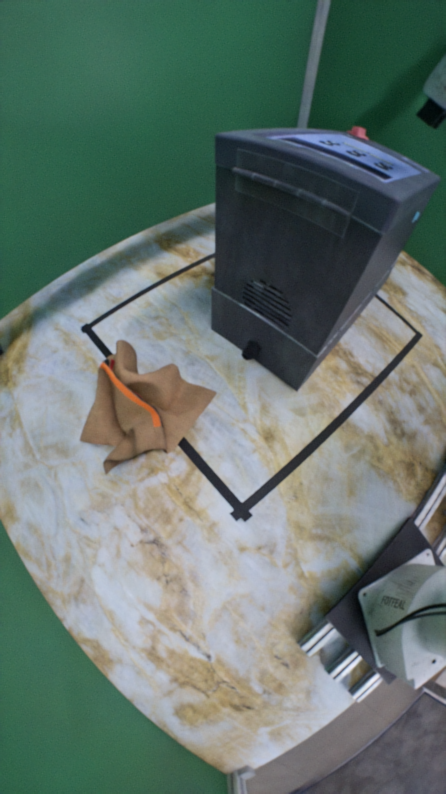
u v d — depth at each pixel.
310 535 0.332
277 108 0.339
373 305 0.450
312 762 0.666
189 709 0.261
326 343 0.303
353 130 0.195
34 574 0.317
